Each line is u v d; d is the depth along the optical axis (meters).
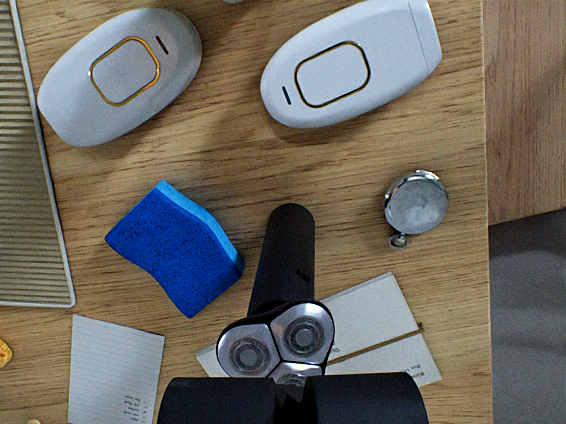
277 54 0.307
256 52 0.340
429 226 0.369
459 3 0.318
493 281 0.726
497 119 0.628
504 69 0.603
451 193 0.371
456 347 0.427
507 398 0.526
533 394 0.524
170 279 0.389
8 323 0.454
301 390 0.128
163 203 0.362
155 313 0.436
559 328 0.608
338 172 0.371
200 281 0.387
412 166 0.364
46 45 0.349
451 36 0.326
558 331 0.603
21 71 0.355
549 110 0.619
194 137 0.368
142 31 0.303
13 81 0.359
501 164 0.651
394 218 0.369
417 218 0.367
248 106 0.356
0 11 0.339
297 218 0.358
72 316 0.445
